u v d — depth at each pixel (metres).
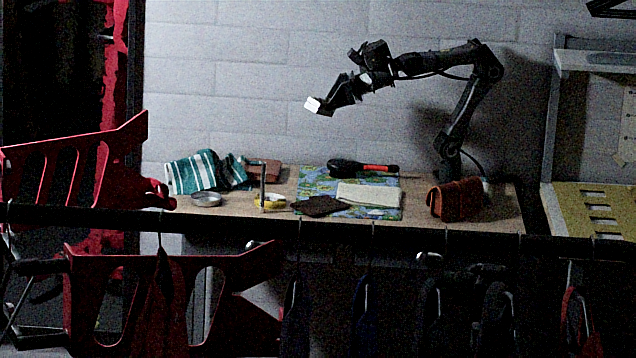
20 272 3.444
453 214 4.708
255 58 5.041
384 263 4.705
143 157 5.143
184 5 5.004
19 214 2.526
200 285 5.167
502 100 5.050
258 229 2.518
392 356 5.296
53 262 3.471
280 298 5.256
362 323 2.479
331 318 5.269
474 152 5.098
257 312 3.530
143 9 5.012
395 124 5.083
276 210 4.715
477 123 5.073
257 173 4.925
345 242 2.521
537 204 5.137
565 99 5.041
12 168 4.143
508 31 4.989
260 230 2.518
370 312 2.484
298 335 2.446
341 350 5.297
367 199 4.810
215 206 4.721
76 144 4.239
